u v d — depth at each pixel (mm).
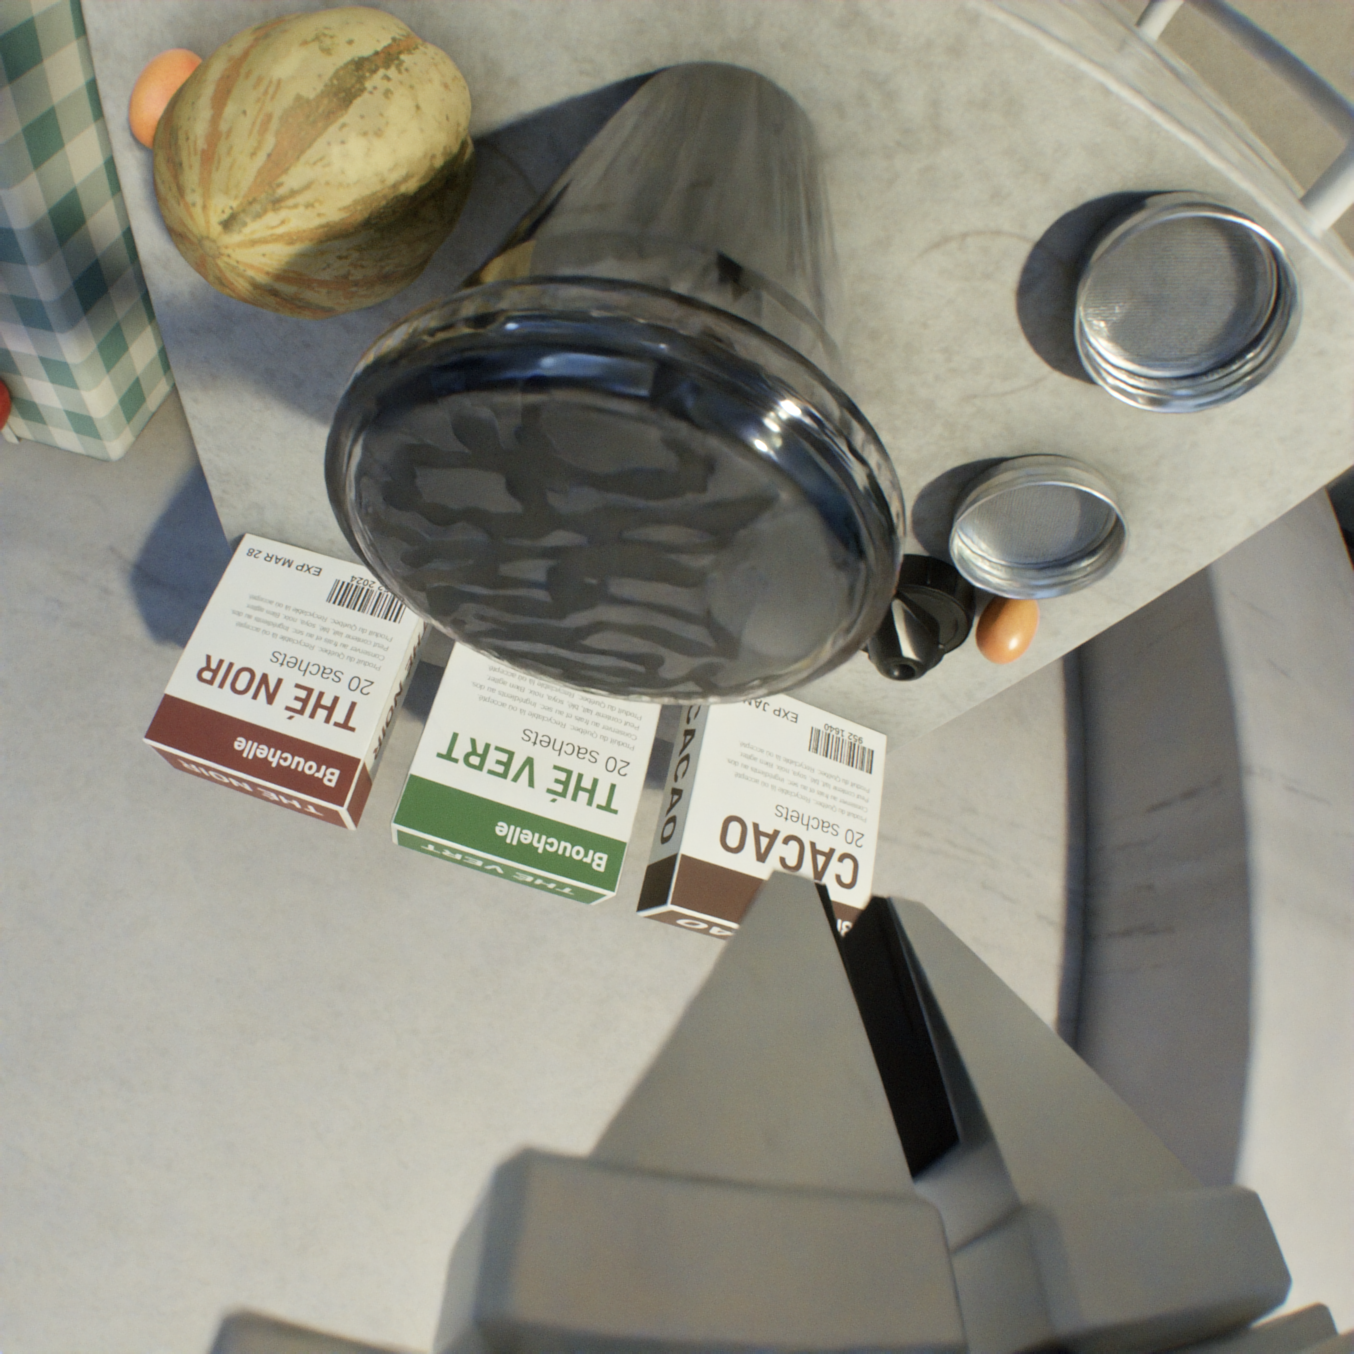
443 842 400
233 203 149
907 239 190
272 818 582
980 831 696
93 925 523
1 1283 400
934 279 198
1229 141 158
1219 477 214
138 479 672
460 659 440
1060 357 204
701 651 135
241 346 306
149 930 531
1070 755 756
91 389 515
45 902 520
